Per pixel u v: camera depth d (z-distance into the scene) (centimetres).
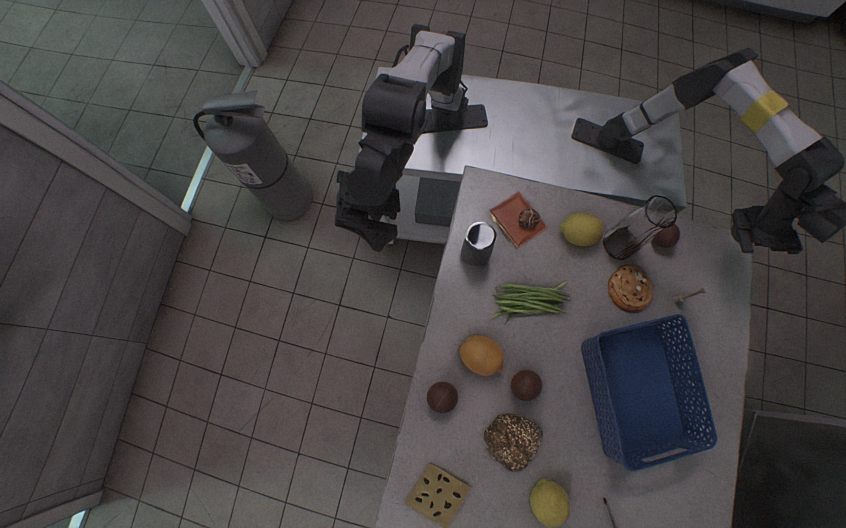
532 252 95.1
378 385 165.0
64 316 124.6
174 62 210.9
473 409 86.4
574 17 212.7
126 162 194.8
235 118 126.9
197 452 158.4
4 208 99.2
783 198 66.1
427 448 84.5
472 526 80.1
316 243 181.0
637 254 94.5
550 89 115.9
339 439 159.6
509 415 84.3
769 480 115.8
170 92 205.4
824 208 60.7
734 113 195.8
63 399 129.4
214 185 189.6
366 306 173.4
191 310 174.1
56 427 128.3
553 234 96.1
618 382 86.5
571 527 79.4
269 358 168.4
